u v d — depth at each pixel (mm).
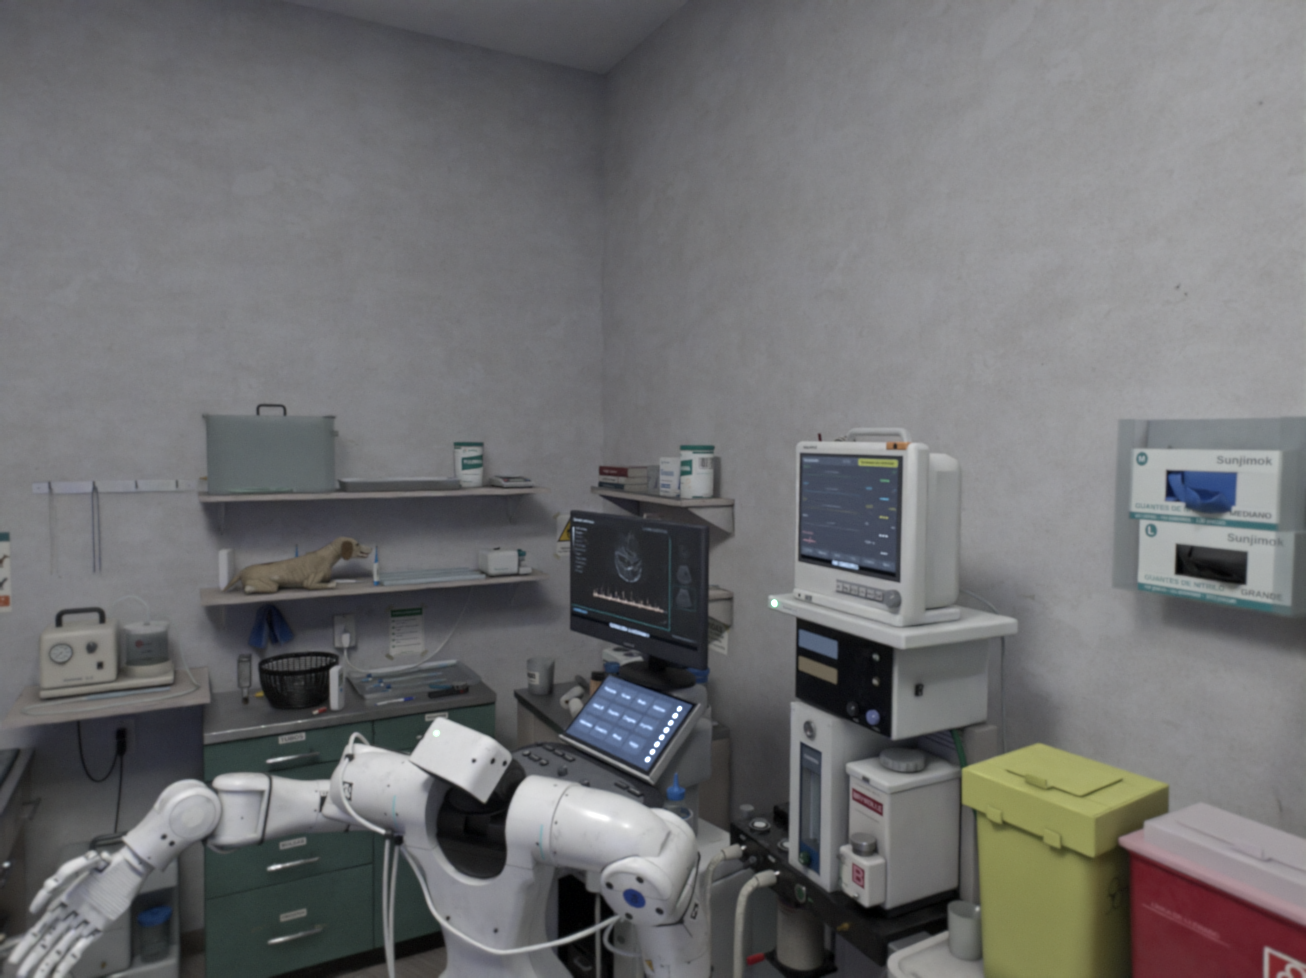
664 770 2091
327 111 3108
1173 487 1469
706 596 1952
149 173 2868
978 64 1904
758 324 2652
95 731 2883
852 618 1609
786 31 2503
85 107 2781
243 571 2894
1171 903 1157
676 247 3089
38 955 1188
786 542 2549
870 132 2204
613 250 3548
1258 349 1421
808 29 2416
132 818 2946
